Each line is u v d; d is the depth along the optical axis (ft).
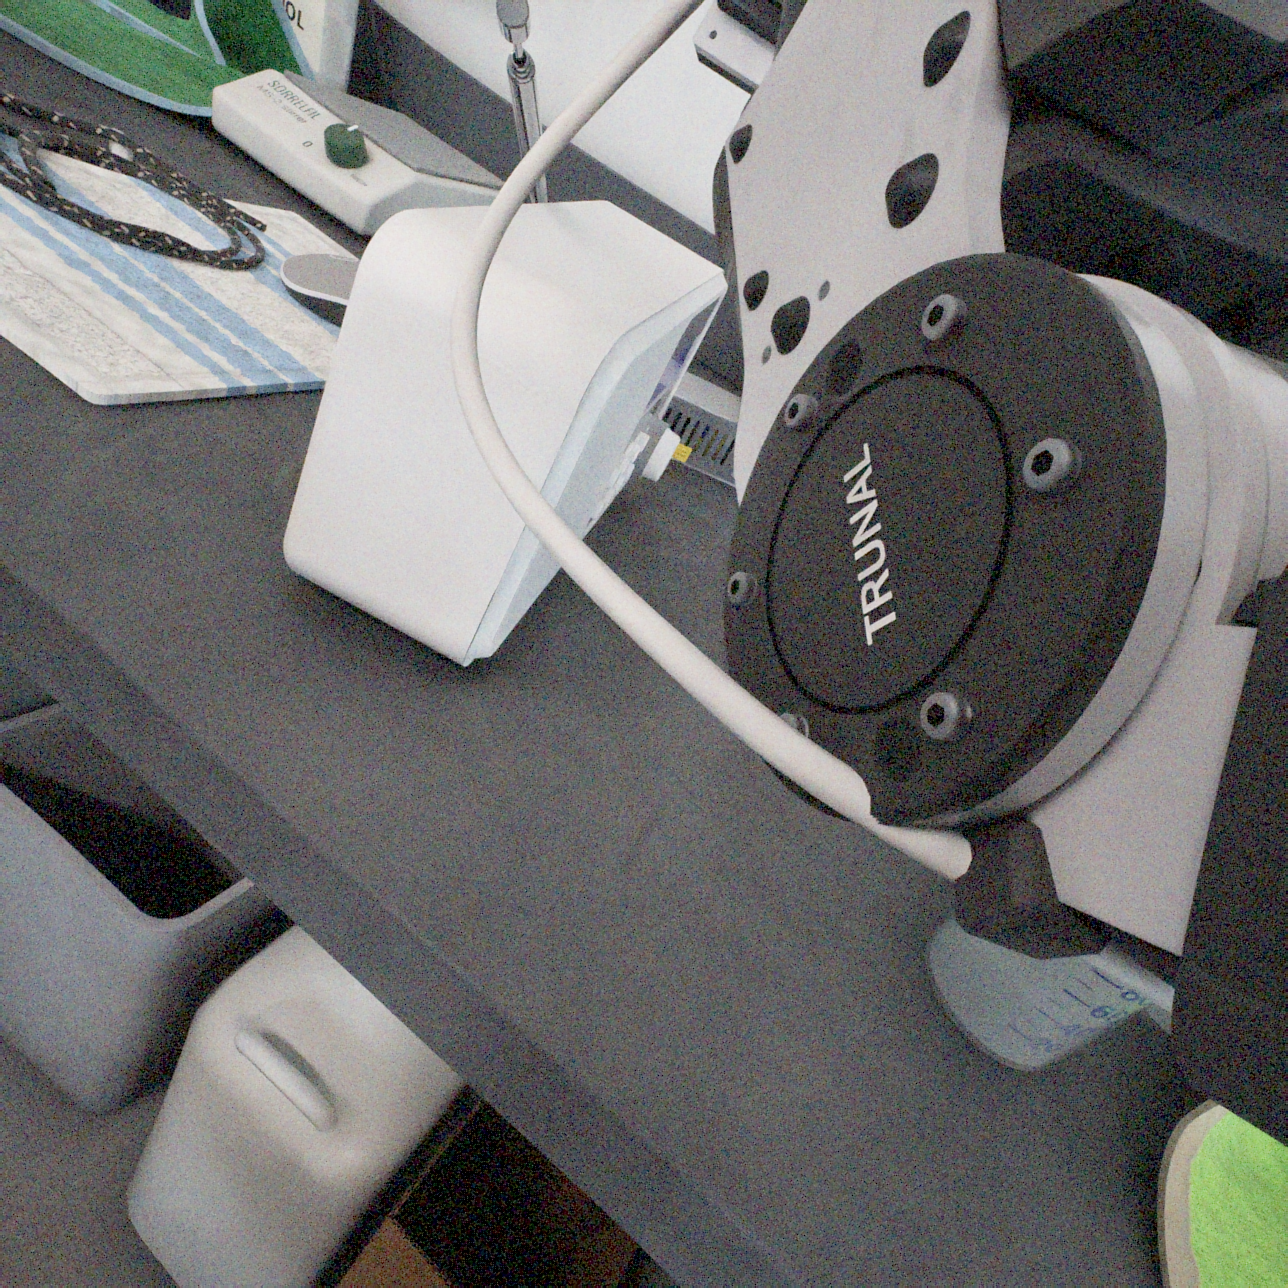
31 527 0.762
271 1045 2.157
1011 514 0.227
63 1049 2.799
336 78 2.357
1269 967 0.183
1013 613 0.222
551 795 0.808
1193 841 0.205
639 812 0.848
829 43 0.366
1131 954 0.224
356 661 0.825
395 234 0.662
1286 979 0.181
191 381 1.042
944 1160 0.700
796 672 0.305
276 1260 2.428
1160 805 0.213
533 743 0.853
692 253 1.205
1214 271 0.325
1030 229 0.301
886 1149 0.682
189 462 0.942
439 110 2.490
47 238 1.145
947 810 0.237
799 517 0.317
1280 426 0.227
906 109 0.310
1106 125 0.290
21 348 0.952
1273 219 0.331
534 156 0.517
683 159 2.288
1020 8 0.276
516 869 0.722
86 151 1.398
